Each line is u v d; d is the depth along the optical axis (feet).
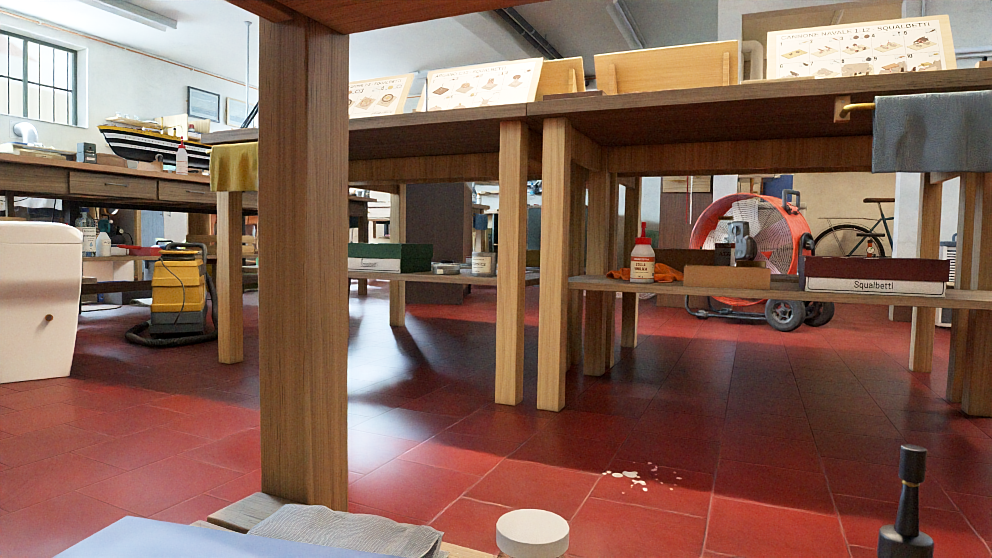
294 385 1.710
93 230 9.032
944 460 3.856
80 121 17.985
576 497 3.274
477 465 3.728
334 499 1.825
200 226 20.445
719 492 3.355
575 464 3.771
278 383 1.737
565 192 4.880
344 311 1.837
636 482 3.492
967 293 4.453
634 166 6.102
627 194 8.044
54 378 5.685
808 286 4.362
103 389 5.333
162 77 20.097
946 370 6.800
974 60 10.721
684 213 13.283
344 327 1.840
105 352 7.046
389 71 21.729
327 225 1.747
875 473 3.637
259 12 1.595
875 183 18.154
